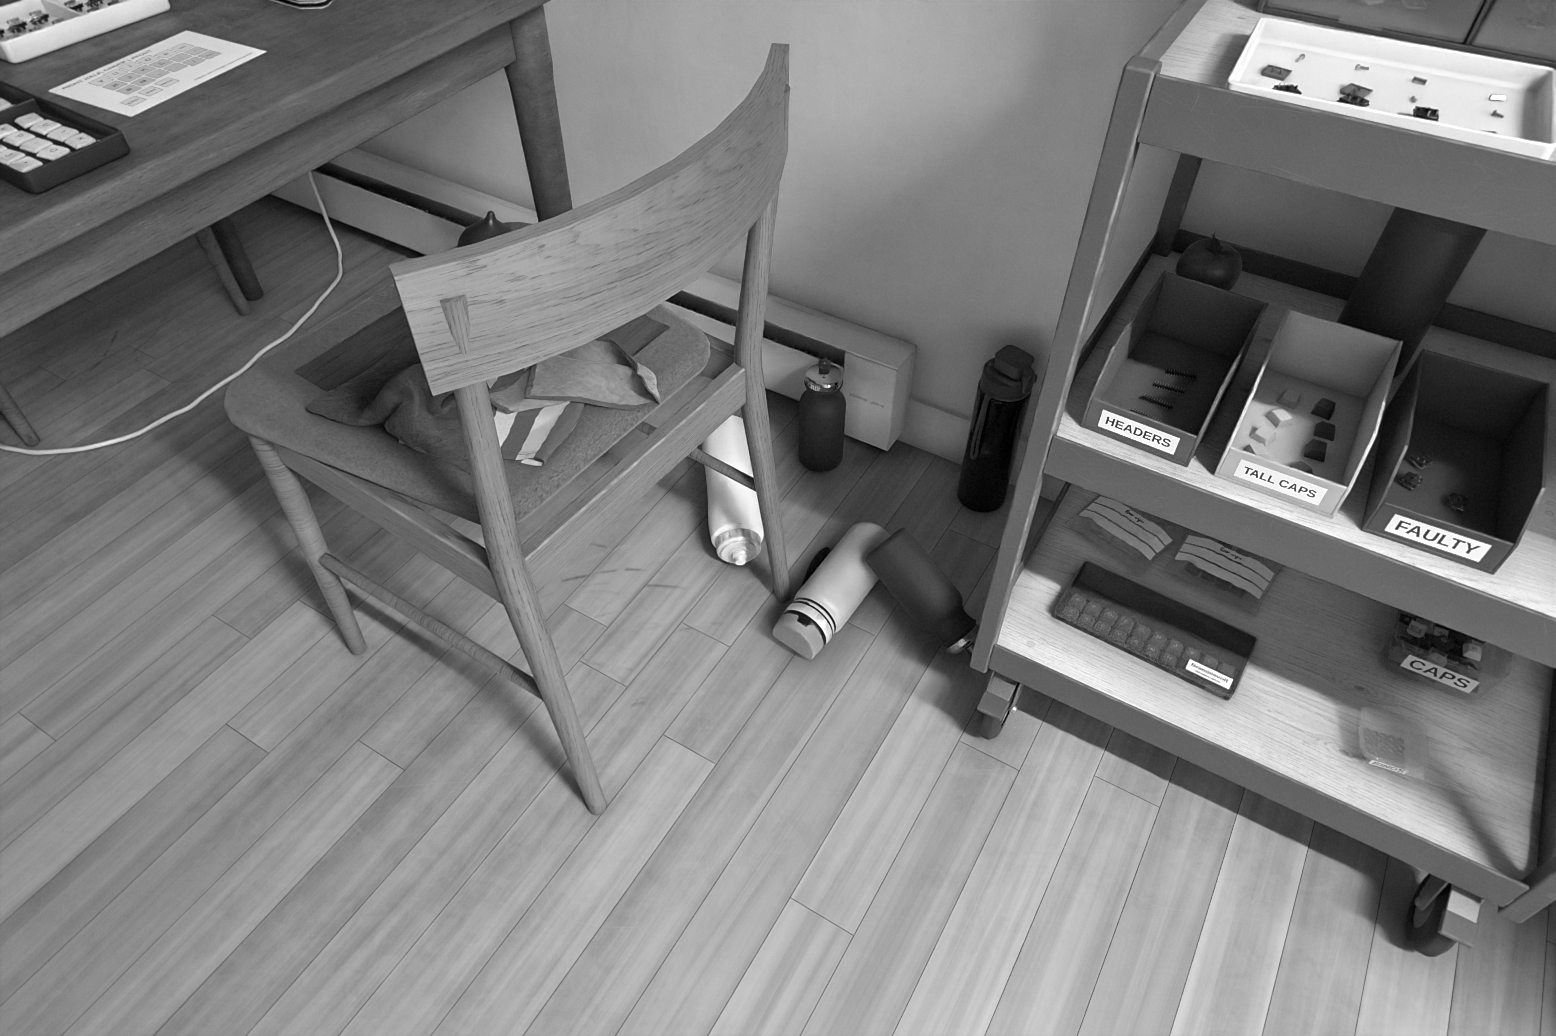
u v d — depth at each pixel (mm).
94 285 834
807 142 1386
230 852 1171
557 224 684
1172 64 743
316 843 1179
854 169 1374
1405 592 820
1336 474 909
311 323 1879
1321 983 1072
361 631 1390
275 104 845
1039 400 890
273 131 851
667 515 1541
